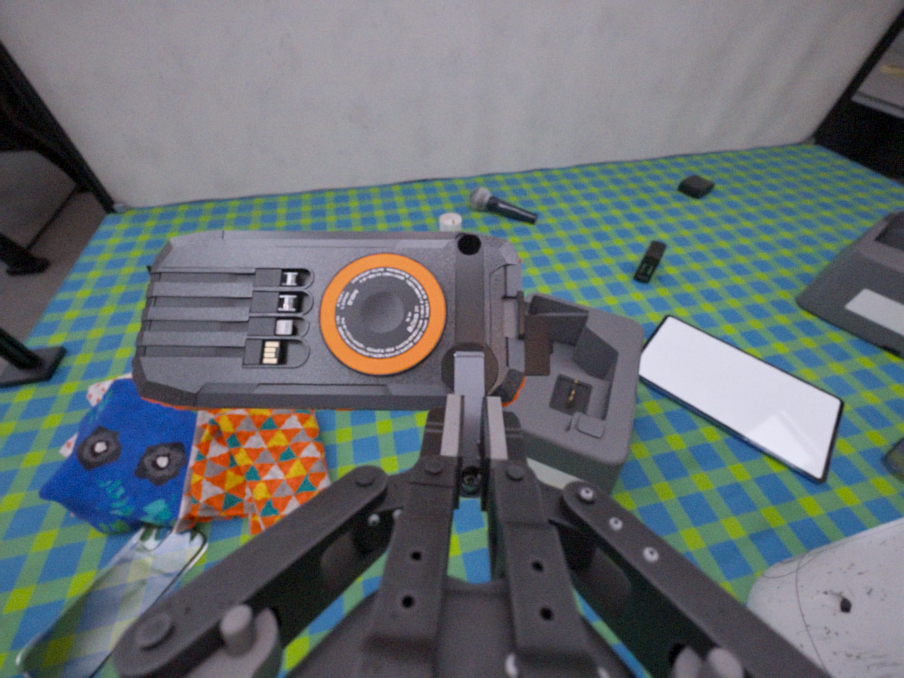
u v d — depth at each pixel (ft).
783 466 1.596
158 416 1.403
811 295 2.167
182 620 0.231
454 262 0.588
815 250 2.608
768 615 0.720
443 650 0.224
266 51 2.338
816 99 3.465
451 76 2.664
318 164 2.907
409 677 0.189
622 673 0.218
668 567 0.274
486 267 0.585
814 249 2.615
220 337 0.568
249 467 1.399
